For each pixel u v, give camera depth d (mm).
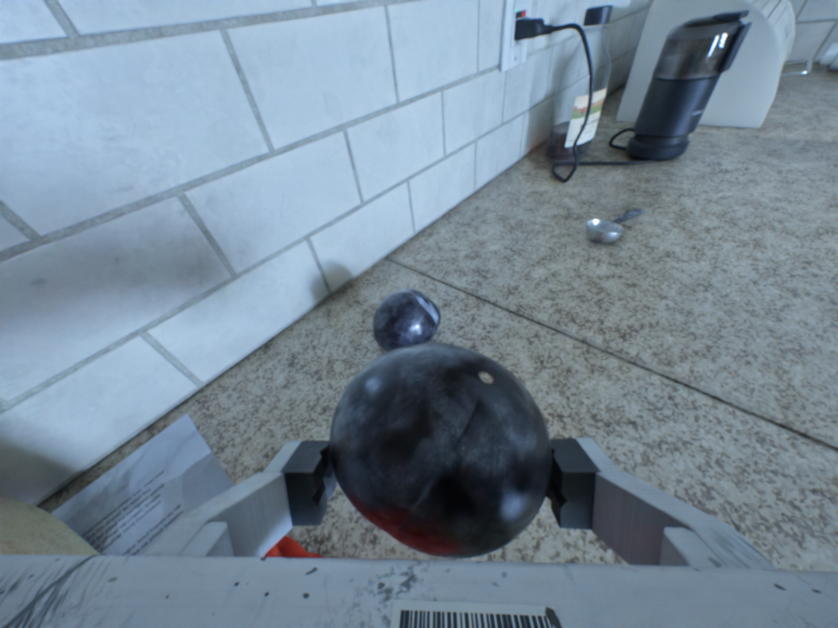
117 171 187
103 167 182
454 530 69
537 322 297
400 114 329
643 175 480
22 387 194
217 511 72
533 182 508
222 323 273
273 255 285
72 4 153
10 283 173
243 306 281
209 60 198
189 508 212
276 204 267
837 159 444
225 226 243
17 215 167
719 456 198
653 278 318
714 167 471
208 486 221
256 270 277
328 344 305
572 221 411
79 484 234
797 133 520
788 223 355
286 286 307
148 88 183
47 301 187
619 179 480
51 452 218
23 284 177
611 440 212
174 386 263
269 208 264
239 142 228
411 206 403
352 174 313
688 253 339
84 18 157
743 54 516
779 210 375
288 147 257
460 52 358
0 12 140
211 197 229
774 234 344
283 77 233
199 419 261
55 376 204
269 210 264
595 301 304
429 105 355
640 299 299
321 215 305
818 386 222
